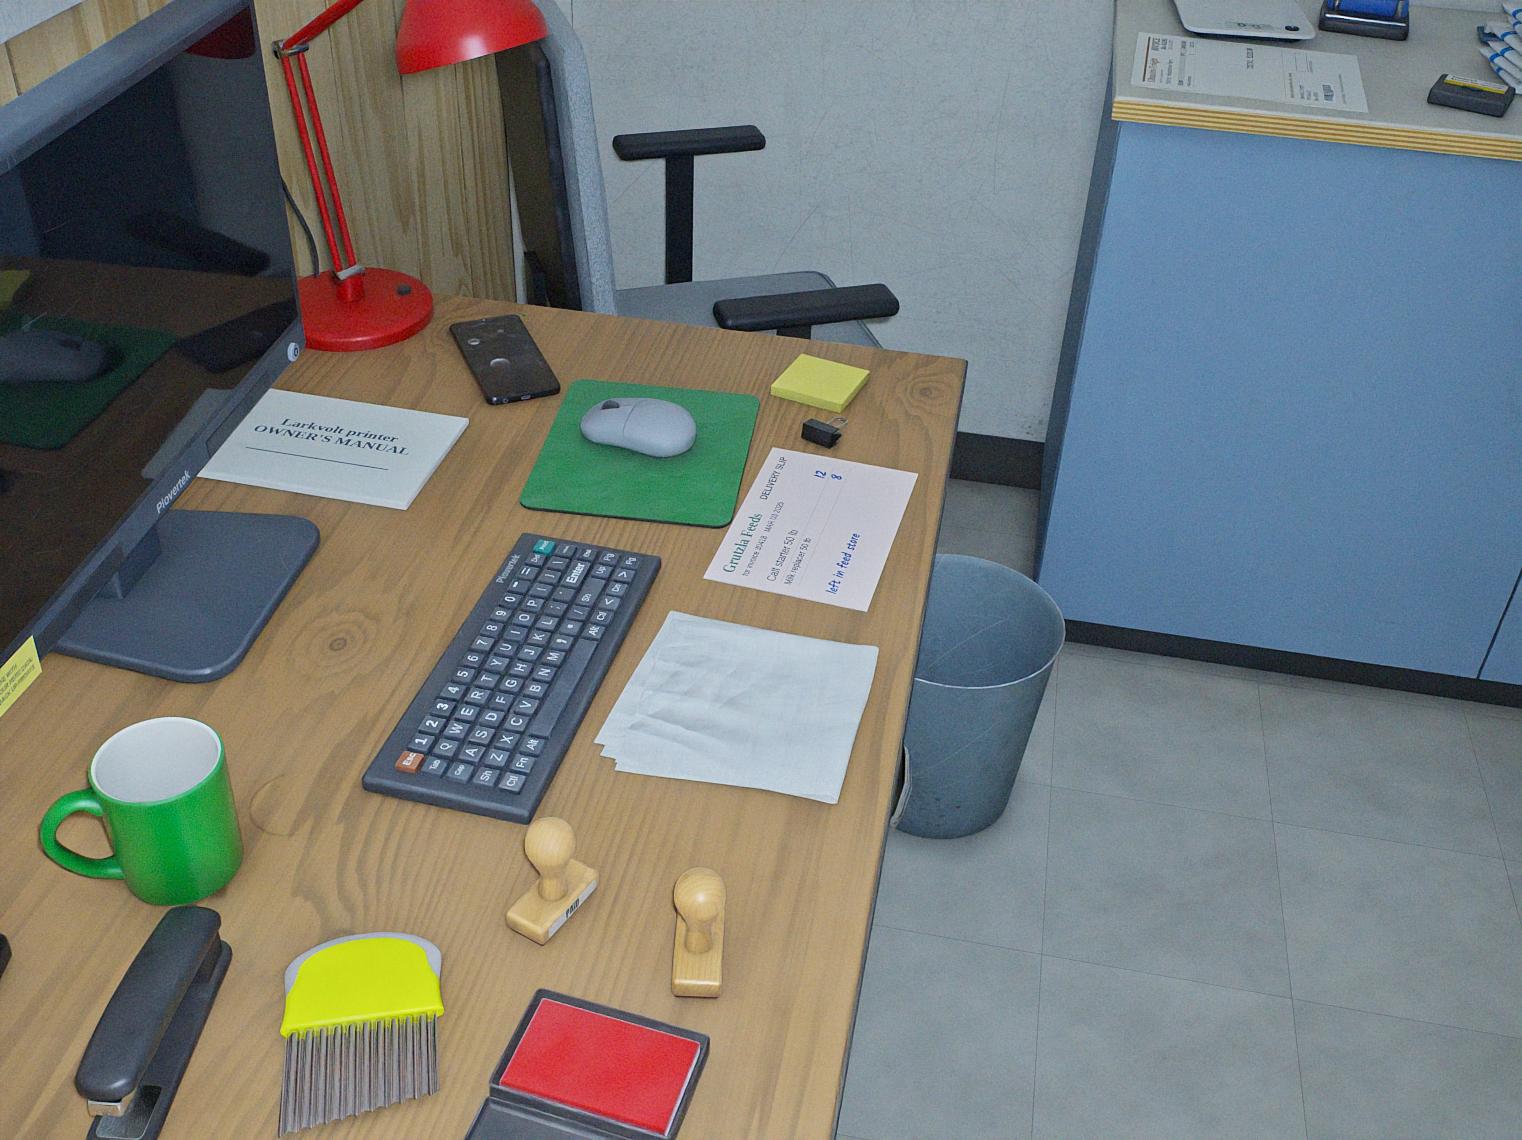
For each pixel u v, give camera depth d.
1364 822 2.121
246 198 1.233
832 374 1.542
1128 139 1.880
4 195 0.922
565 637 1.175
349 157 1.991
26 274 0.954
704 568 1.287
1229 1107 1.747
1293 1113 1.743
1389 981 1.900
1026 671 2.082
